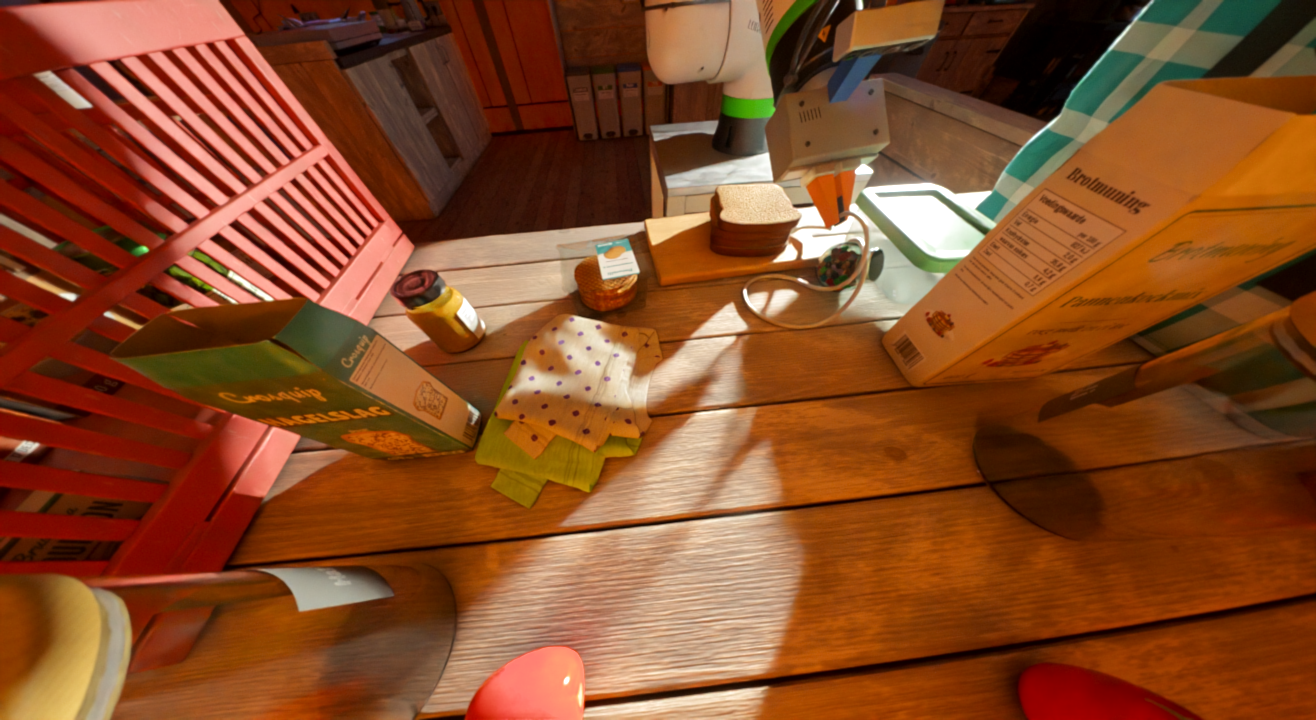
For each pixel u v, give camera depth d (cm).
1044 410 20.3
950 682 16.8
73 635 7.0
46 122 29.0
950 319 24.3
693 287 39.7
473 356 33.7
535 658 16.0
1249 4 21.5
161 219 21.3
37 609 6.9
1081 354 24.5
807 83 32.1
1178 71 25.0
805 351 32.0
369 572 16.1
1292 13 20.0
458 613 19.7
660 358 32.2
